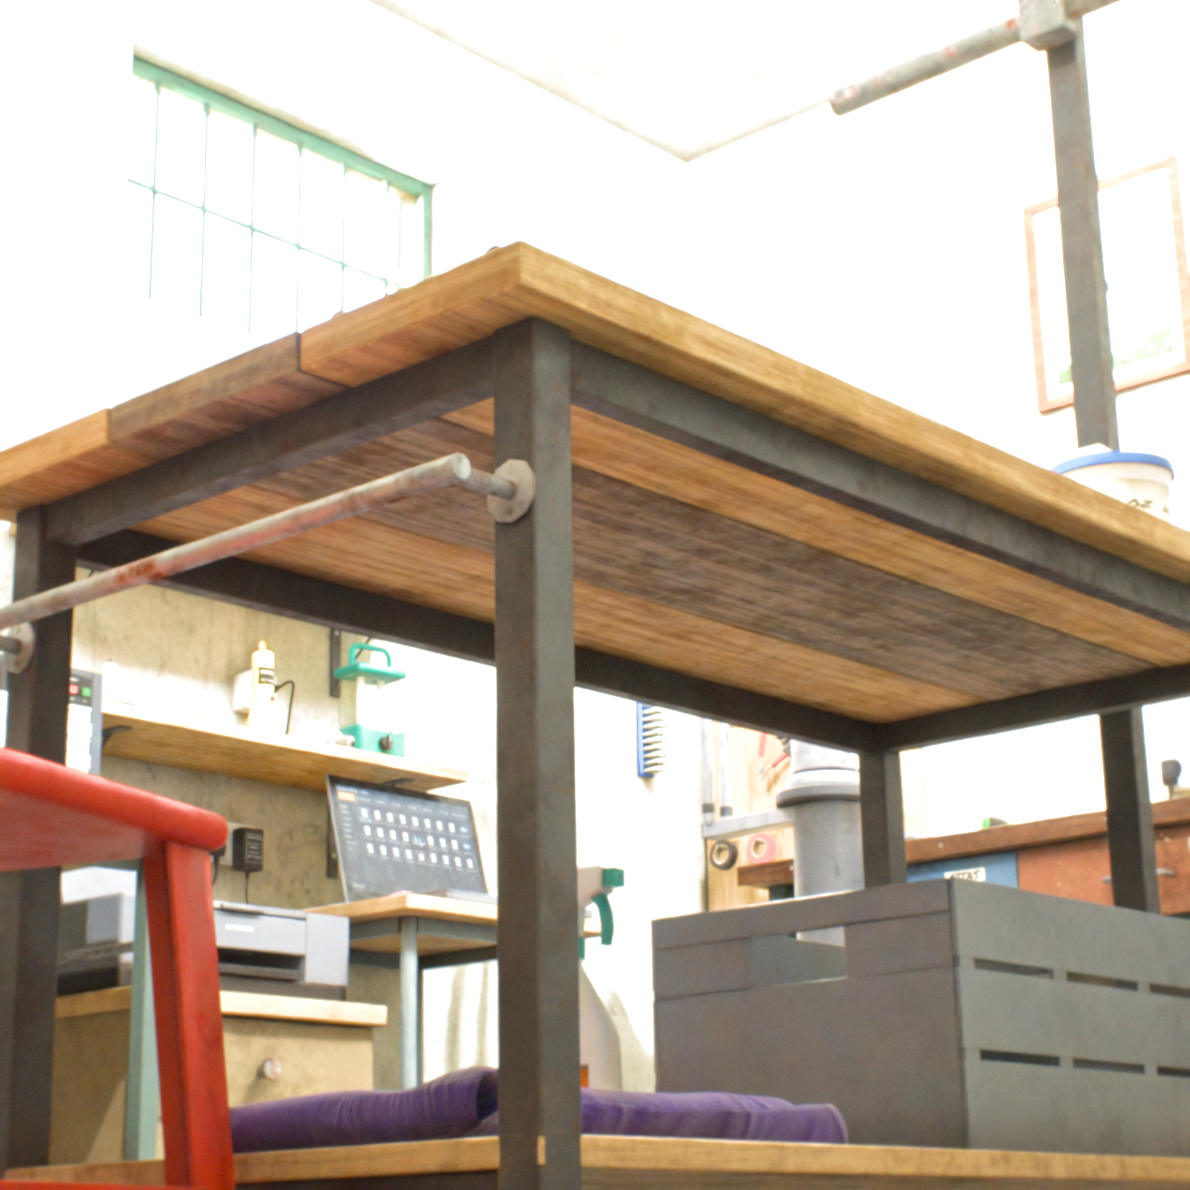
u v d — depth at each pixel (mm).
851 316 4902
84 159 3995
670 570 1939
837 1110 1694
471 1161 1305
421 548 1867
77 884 3573
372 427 1508
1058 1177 1653
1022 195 4661
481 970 4318
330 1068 3423
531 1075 1287
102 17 4090
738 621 2099
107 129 4047
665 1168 1345
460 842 4035
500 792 1346
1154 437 4345
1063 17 2581
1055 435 4495
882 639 2170
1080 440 2499
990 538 1774
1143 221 4446
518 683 1354
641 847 4729
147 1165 1499
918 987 1836
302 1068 3383
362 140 4550
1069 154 2582
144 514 1674
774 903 1947
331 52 4513
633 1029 4600
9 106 3896
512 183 4846
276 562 1897
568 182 4987
